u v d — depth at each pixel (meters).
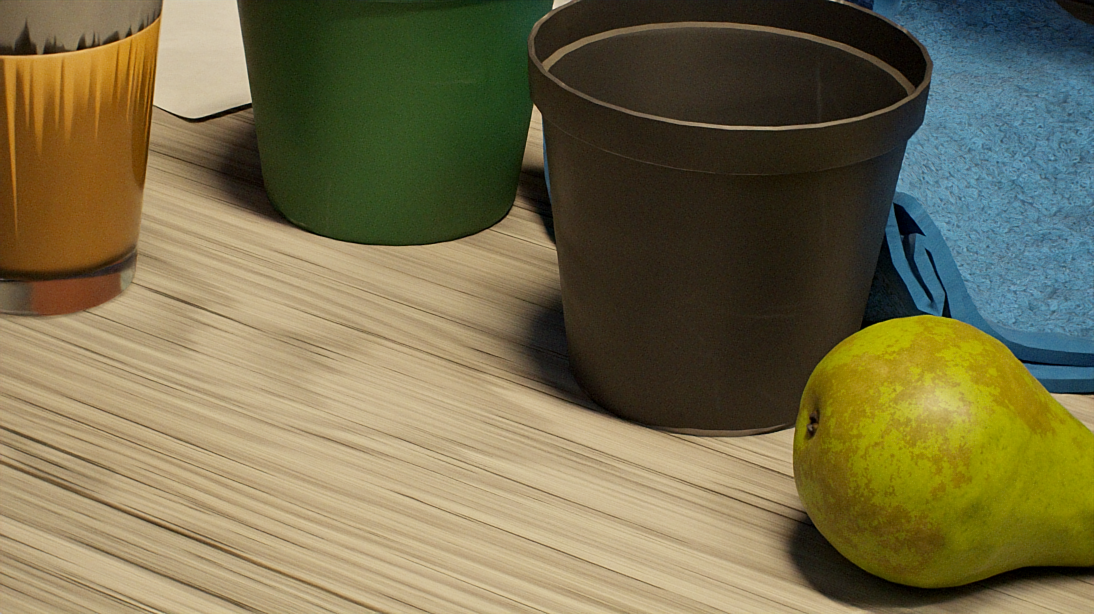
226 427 0.788
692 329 0.777
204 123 0.961
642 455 0.784
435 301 0.857
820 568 0.738
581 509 0.759
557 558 0.737
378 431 0.789
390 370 0.819
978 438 0.704
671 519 0.756
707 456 0.785
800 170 0.751
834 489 0.711
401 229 0.884
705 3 0.834
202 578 0.723
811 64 0.829
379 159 0.872
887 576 0.721
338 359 0.824
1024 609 0.726
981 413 0.706
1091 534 0.730
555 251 0.889
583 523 0.753
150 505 0.751
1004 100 0.930
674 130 0.746
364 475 0.769
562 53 0.812
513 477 0.771
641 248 0.769
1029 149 0.911
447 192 0.882
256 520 0.747
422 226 0.885
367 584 0.723
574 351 0.809
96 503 0.751
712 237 0.762
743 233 0.761
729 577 0.733
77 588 0.716
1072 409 0.816
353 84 0.860
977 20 0.983
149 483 0.761
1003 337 0.826
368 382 0.813
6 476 0.761
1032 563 0.731
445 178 0.879
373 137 0.868
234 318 0.843
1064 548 0.729
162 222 0.895
